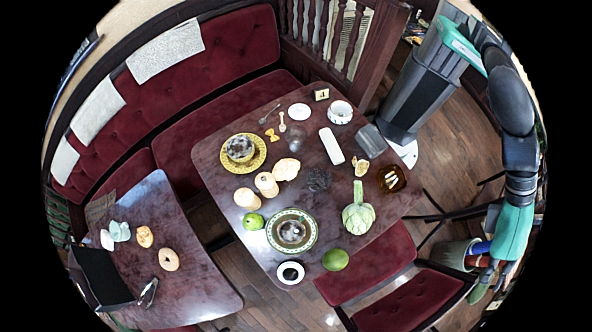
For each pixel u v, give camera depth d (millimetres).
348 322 597
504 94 73
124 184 868
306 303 1075
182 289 535
